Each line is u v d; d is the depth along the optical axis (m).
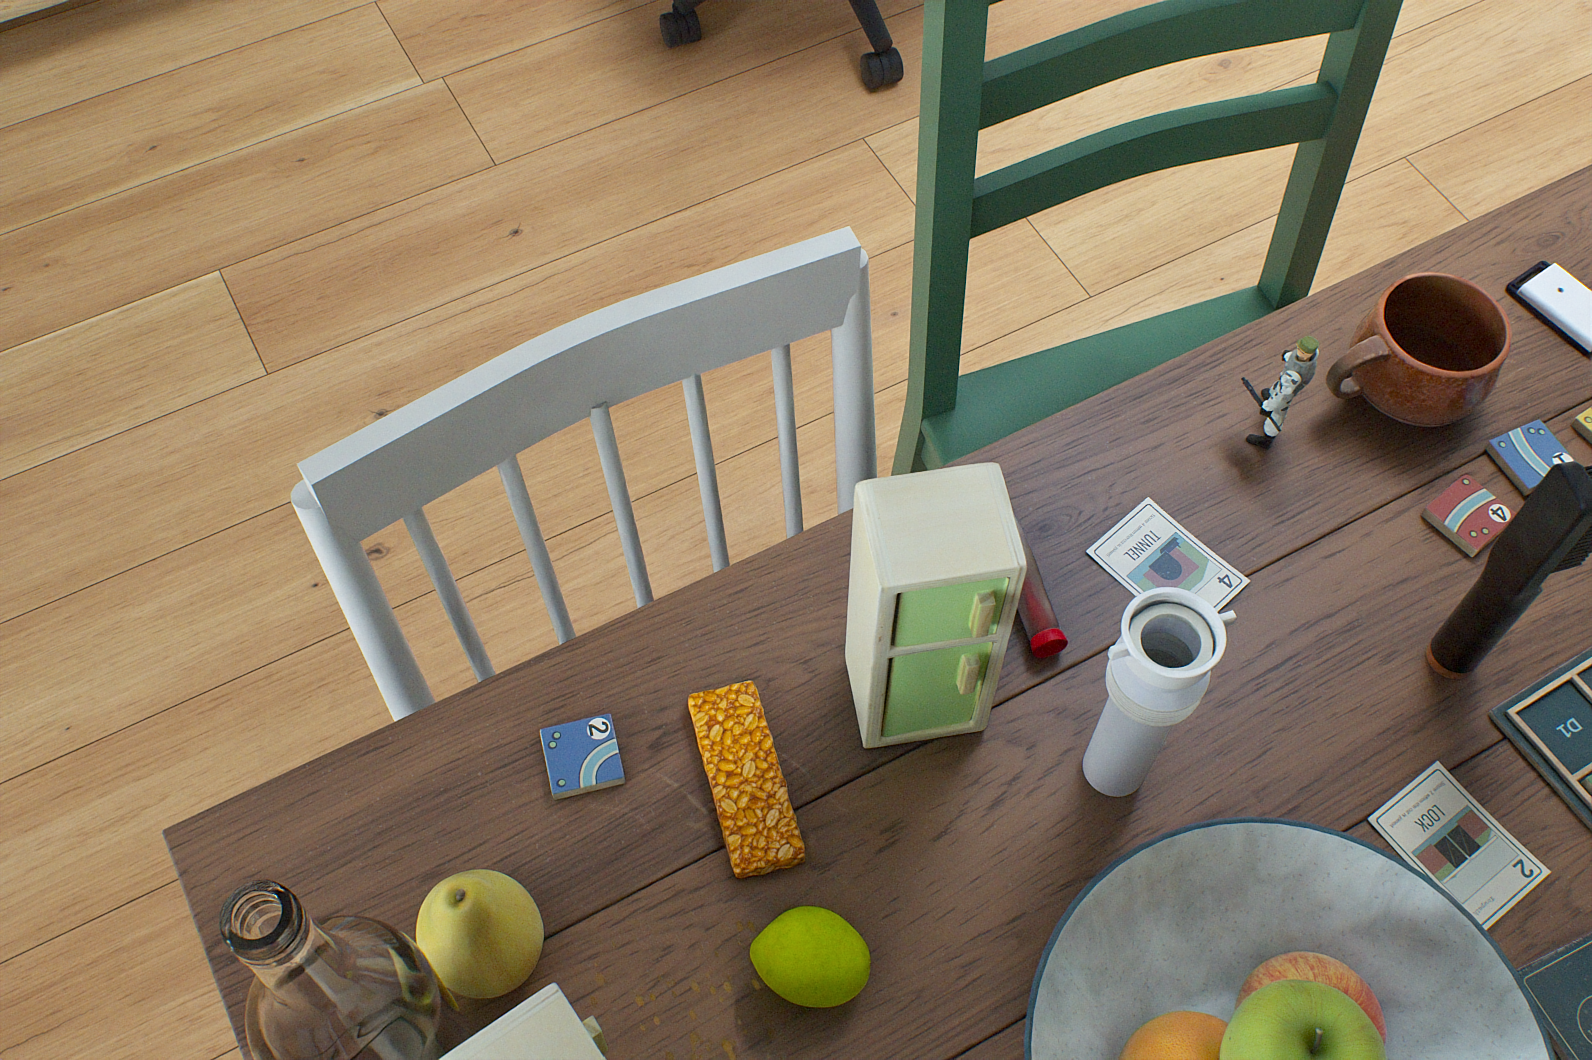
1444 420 1.079
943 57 1.136
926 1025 0.891
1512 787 0.969
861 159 2.241
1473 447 1.099
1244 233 2.177
